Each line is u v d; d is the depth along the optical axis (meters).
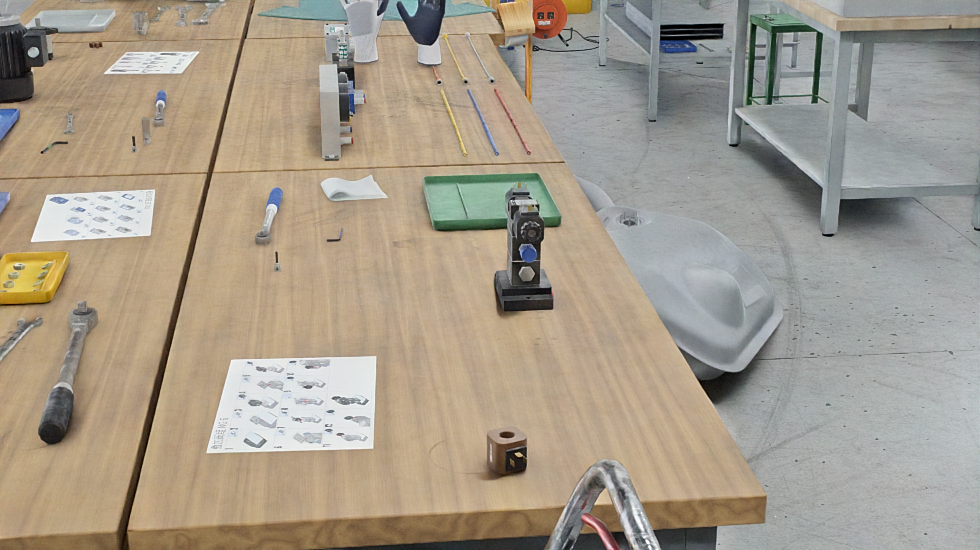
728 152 6.501
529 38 6.240
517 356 2.147
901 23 5.105
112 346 2.184
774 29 6.548
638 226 4.327
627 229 4.292
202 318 2.290
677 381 2.062
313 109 3.613
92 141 3.319
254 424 1.930
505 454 1.786
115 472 1.804
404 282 2.444
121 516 1.707
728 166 6.284
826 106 6.549
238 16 4.861
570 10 9.870
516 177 2.991
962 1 5.155
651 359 2.136
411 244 2.631
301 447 1.867
